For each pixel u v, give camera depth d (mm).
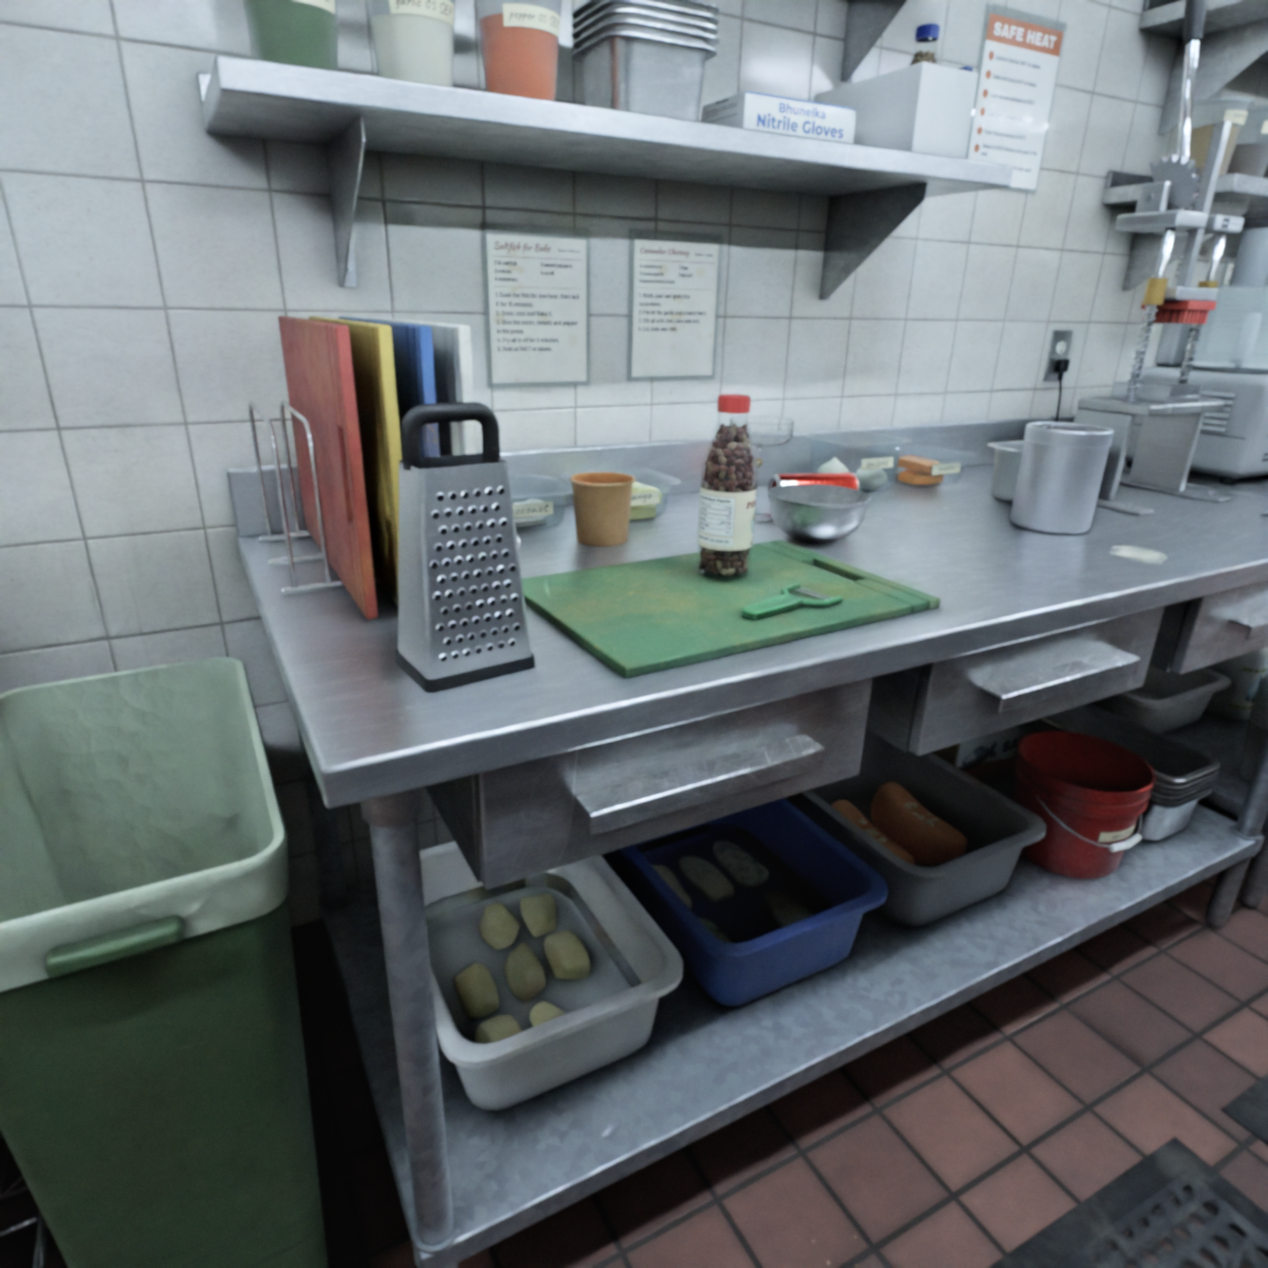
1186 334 1854
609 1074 1143
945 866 1347
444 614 741
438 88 931
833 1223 1196
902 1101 1382
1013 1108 1374
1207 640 1263
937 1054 1471
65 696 1077
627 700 747
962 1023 1536
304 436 1091
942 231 1686
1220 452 1753
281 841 769
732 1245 1165
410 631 771
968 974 1329
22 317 1043
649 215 1383
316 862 1499
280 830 784
